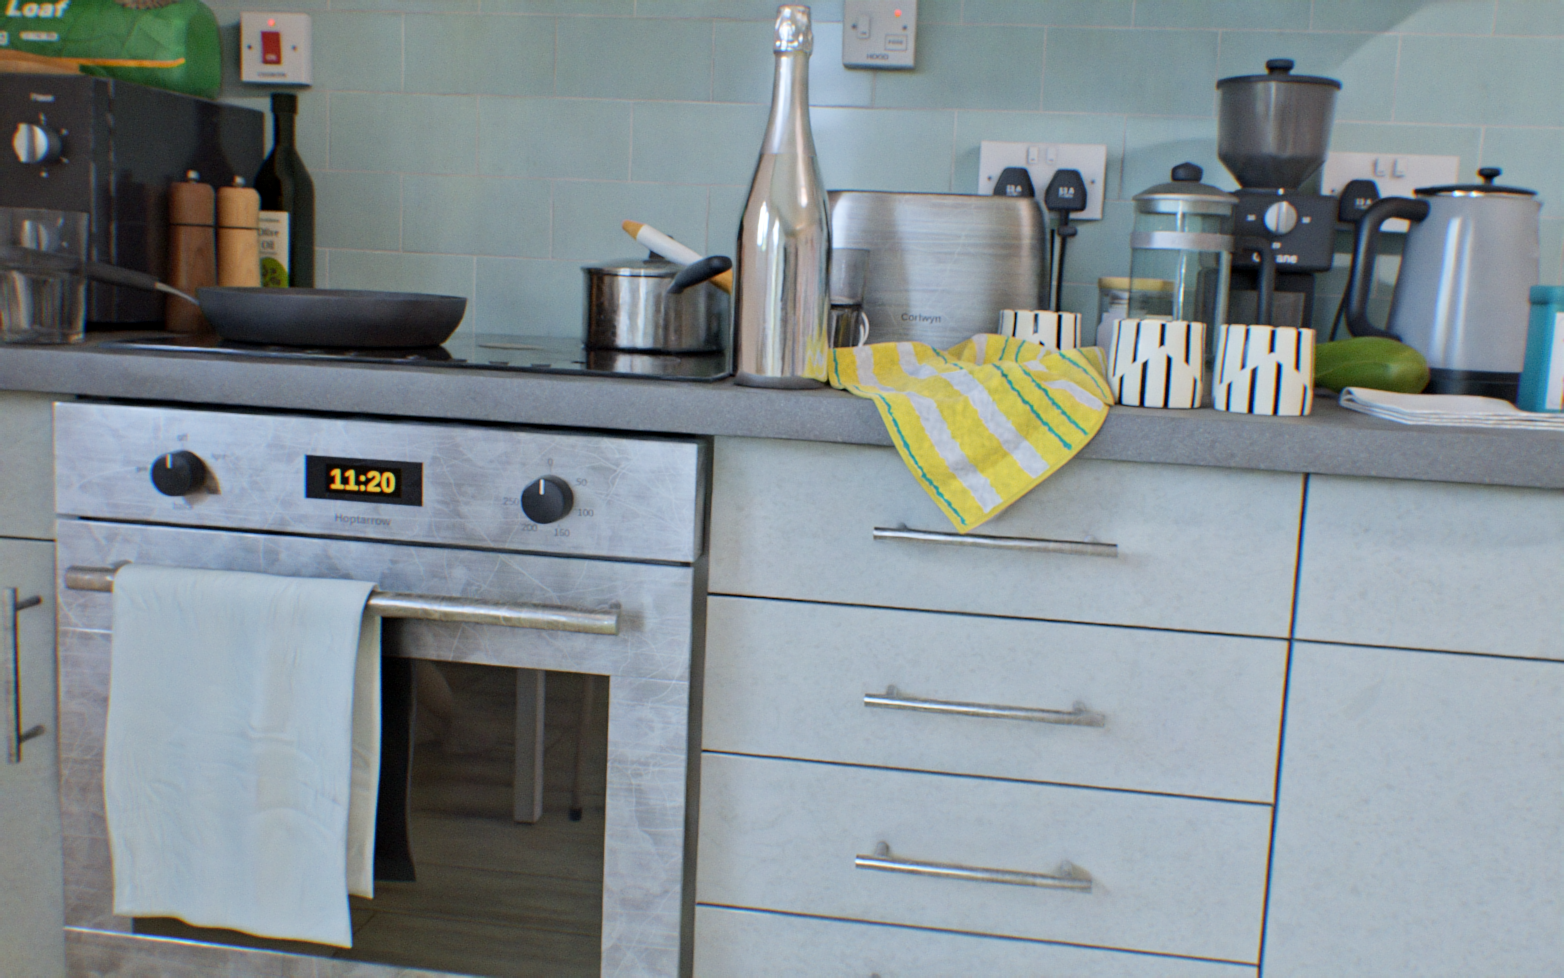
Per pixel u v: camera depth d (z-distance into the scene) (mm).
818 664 1300
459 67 1867
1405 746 1232
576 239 1872
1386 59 1699
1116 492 1242
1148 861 1277
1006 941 1306
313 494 1307
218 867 1294
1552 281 1702
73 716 1372
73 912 1399
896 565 1278
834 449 1274
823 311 1285
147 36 1745
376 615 1254
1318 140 1722
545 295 1887
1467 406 1334
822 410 1231
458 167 1883
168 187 1668
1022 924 1302
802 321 1270
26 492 1397
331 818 1272
